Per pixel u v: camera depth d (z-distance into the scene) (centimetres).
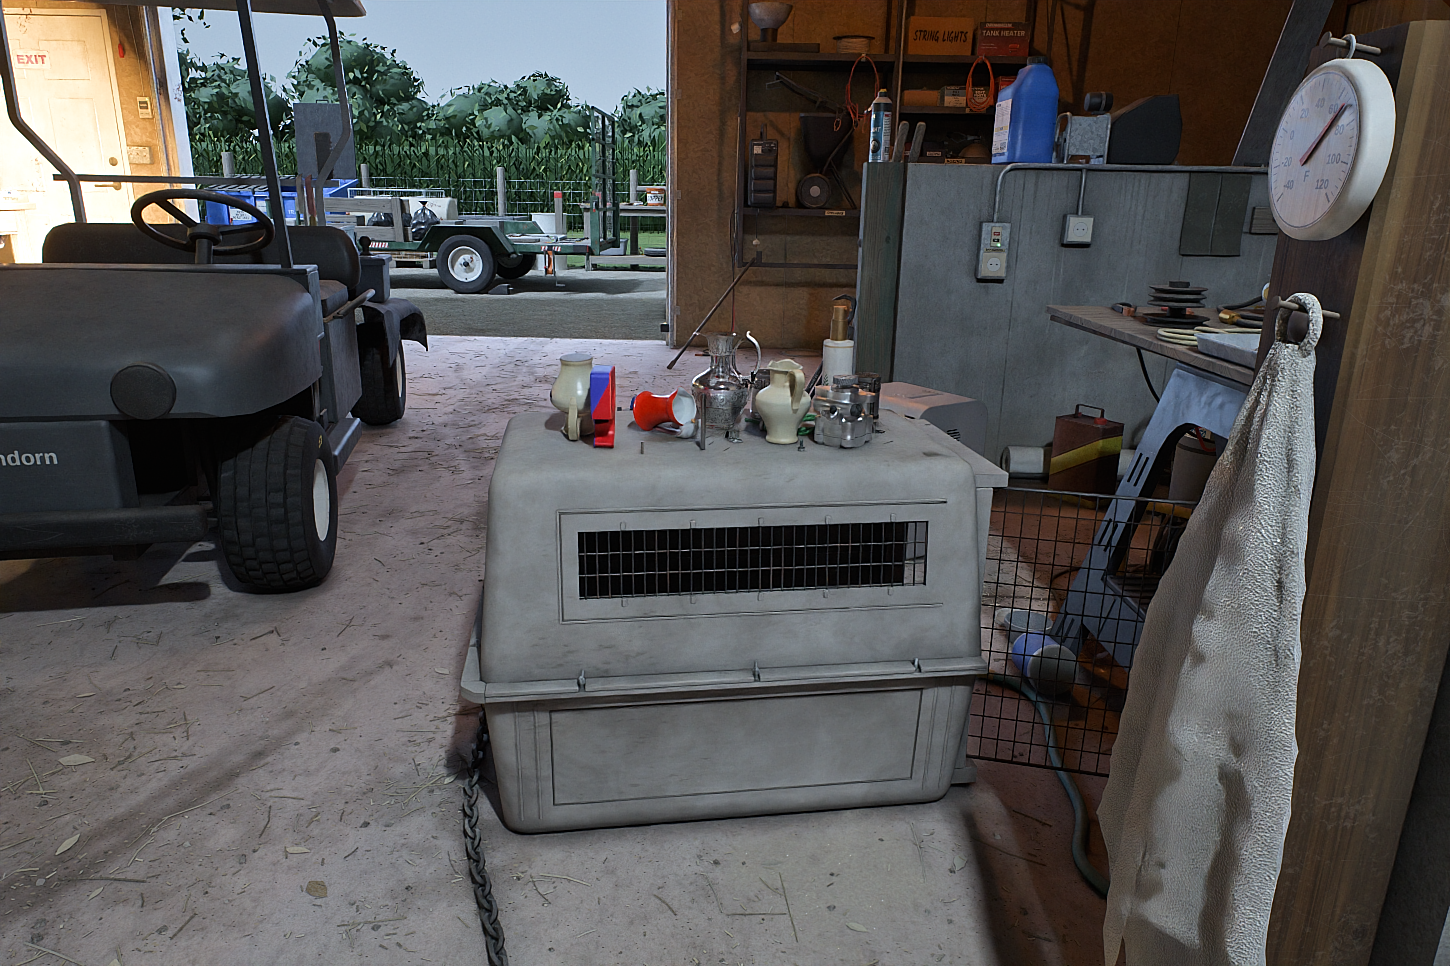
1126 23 612.6
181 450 267.6
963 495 153.7
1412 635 81.6
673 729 155.9
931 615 156.5
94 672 209.9
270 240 279.2
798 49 569.0
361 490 339.7
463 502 329.0
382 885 147.6
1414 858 86.2
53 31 626.7
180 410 207.8
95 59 631.0
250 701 199.4
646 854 155.7
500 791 156.9
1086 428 331.8
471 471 365.4
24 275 236.7
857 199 646.3
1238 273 357.6
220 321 221.4
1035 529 313.9
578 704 150.7
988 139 633.9
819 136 590.3
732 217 651.3
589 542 197.1
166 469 266.6
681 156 640.8
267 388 222.8
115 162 648.0
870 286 367.7
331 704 198.9
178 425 265.6
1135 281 359.1
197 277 245.5
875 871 152.8
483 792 170.9
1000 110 355.9
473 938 137.5
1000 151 355.5
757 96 629.3
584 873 151.1
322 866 151.5
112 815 162.7
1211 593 82.5
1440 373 75.3
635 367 590.8
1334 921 90.0
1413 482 77.8
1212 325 198.9
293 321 238.8
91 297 226.4
